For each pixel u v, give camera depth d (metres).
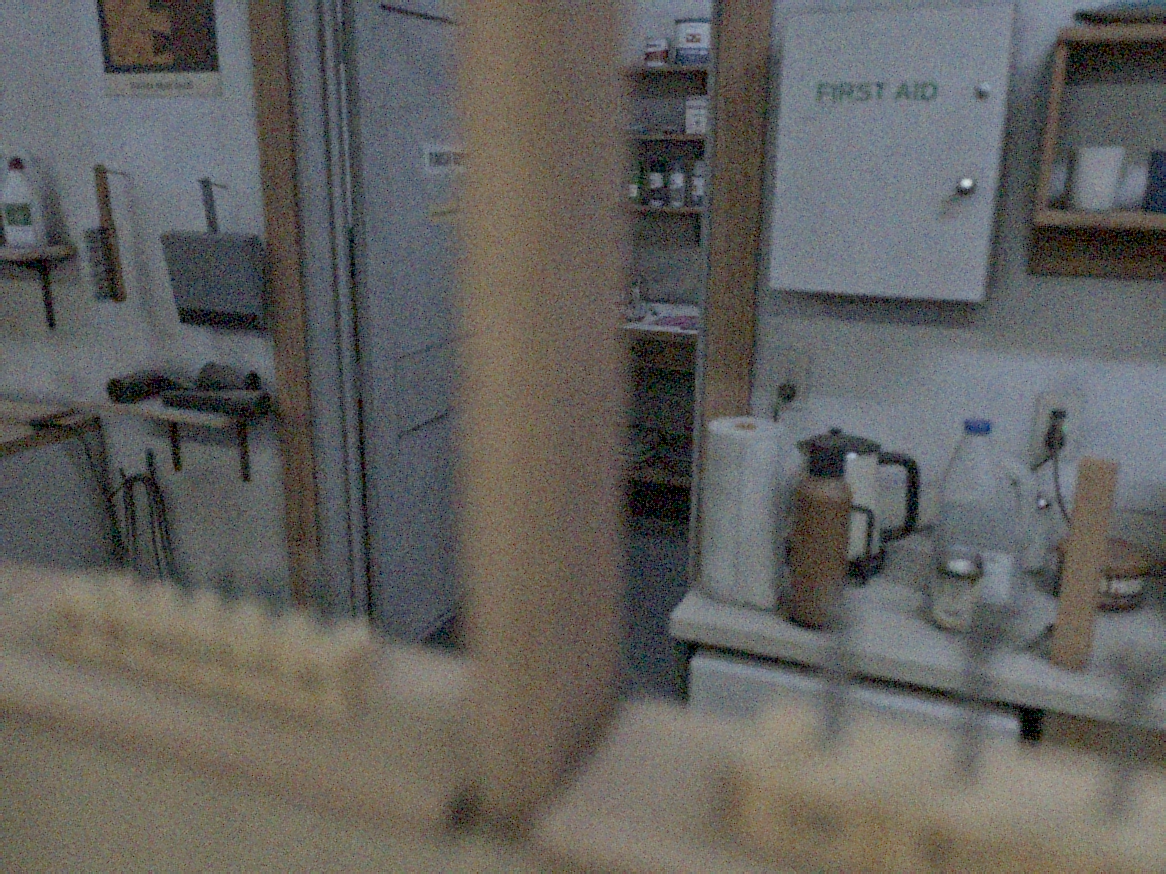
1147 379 1.812
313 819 0.473
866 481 1.777
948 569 1.576
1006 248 1.846
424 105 2.741
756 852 0.405
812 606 1.593
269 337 2.522
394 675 0.535
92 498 2.814
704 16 4.609
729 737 0.482
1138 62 1.704
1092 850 0.361
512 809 0.442
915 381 1.963
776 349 2.046
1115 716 1.422
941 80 1.683
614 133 0.414
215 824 0.499
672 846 0.407
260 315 2.439
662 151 4.829
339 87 2.440
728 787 0.445
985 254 1.721
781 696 1.598
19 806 0.555
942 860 0.382
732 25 1.914
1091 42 1.618
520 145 0.366
